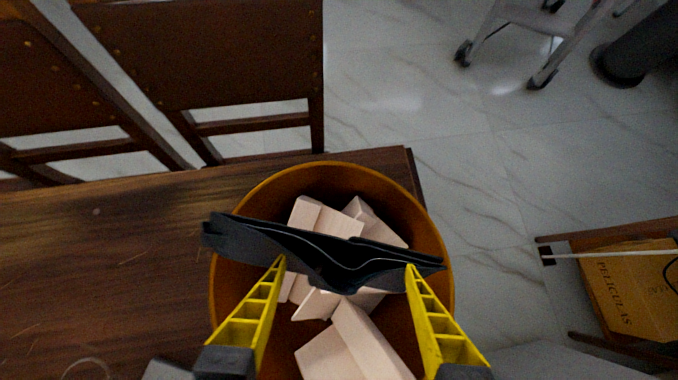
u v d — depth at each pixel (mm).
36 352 398
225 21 414
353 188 405
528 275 1219
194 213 466
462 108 1445
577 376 822
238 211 334
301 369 324
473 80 1499
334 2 1602
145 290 428
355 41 1531
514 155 1383
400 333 371
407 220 385
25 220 448
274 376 322
